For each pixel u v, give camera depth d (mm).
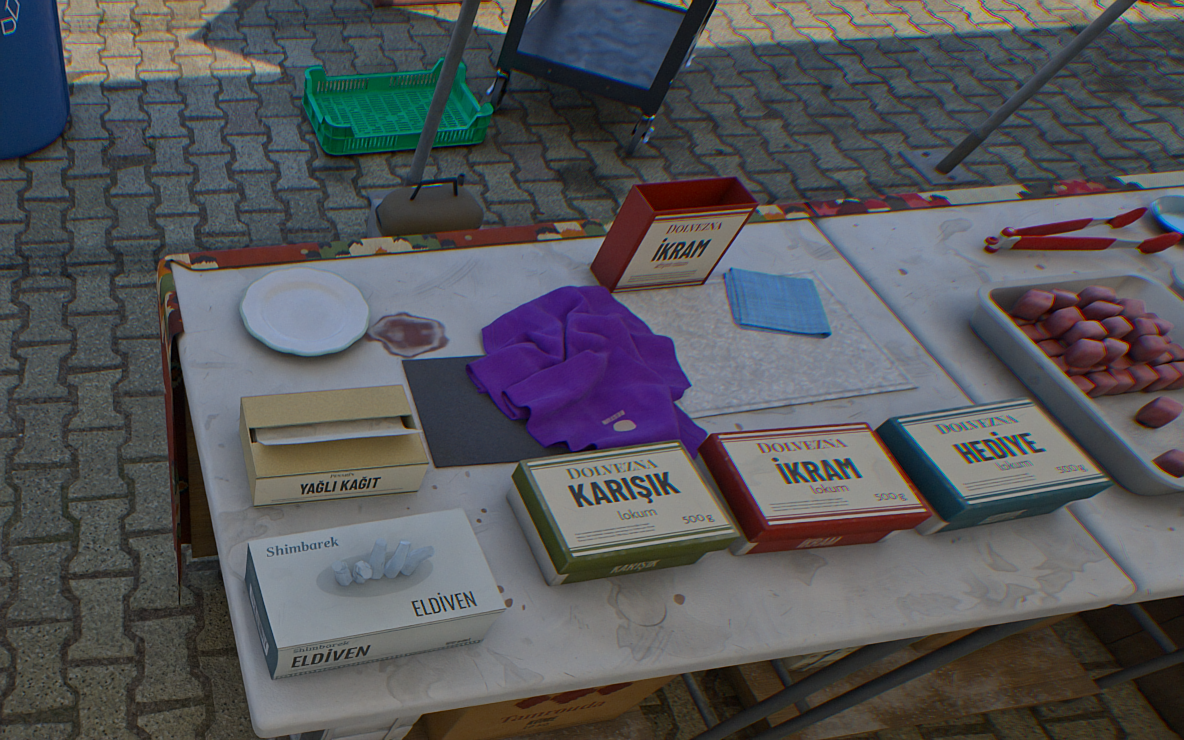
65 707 1434
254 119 2465
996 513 732
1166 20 3020
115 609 1540
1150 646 1491
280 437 743
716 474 743
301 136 2426
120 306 2000
